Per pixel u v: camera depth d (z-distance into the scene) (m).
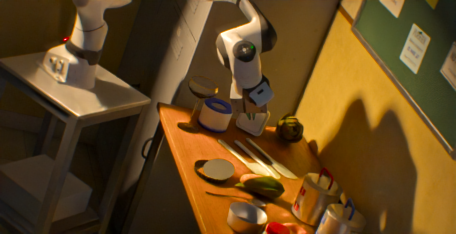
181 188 4.136
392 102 3.402
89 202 4.531
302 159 3.769
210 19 3.835
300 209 3.338
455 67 3.059
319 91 3.921
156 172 4.078
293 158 3.751
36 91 3.618
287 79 4.019
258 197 3.395
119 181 3.950
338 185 3.369
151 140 4.143
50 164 4.027
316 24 3.939
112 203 3.990
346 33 3.810
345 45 3.798
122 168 3.920
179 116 3.736
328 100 3.837
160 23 4.357
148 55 4.424
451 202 2.971
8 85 4.779
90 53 3.672
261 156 3.675
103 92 3.752
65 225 3.879
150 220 4.173
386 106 3.434
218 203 3.268
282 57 3.971
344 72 3.763
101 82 3.822
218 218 3.185
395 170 3.298
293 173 3.642
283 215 3.344
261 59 3.955
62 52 3.709
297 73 4.017
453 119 3.019
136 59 4.584
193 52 3.886
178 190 4.138
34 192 3.805
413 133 3.243
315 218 3.327
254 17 3.270
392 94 3.413
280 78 4.010
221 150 3.609
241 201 3.331
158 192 4.122
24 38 4.693
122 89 3.831
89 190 3.962
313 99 3.955
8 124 4.861
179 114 3.751
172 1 4.264
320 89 3.917
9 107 4.830
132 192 4.240
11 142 4.754
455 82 3.044
